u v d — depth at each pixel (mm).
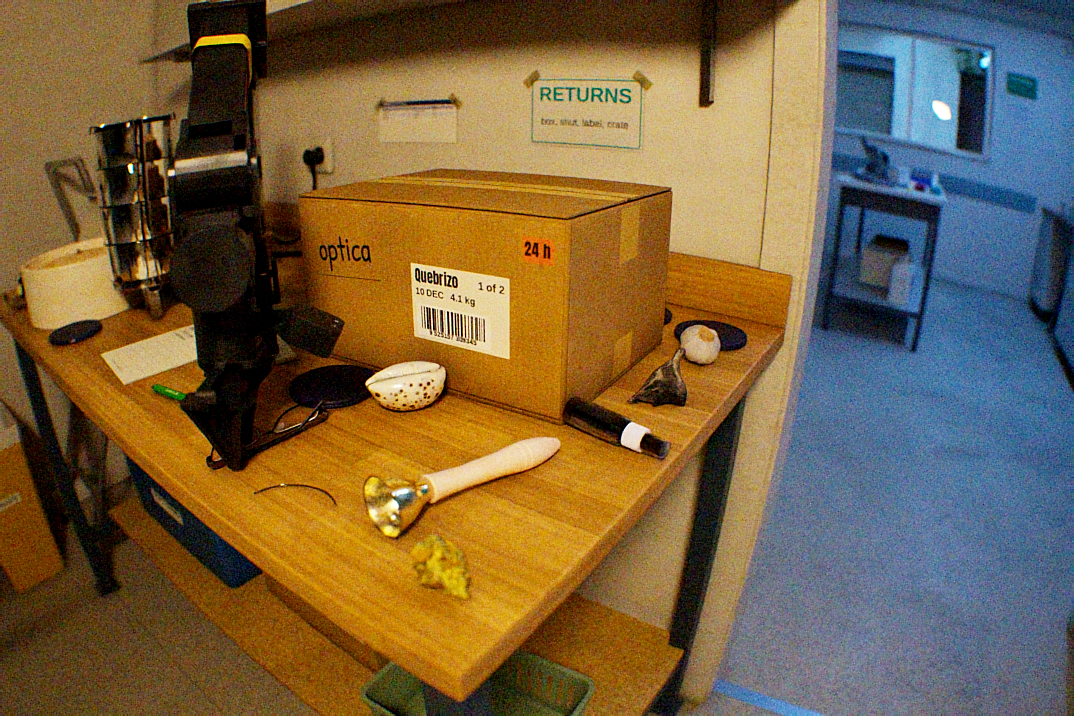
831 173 5261
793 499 1979
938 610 1432
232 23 517
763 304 901
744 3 768
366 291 700
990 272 4647
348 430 609
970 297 4414
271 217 1509
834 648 1366
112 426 601
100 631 1321
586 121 979
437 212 611
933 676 1222
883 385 2807
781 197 838
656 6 842
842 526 1828
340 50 1222
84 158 1603
